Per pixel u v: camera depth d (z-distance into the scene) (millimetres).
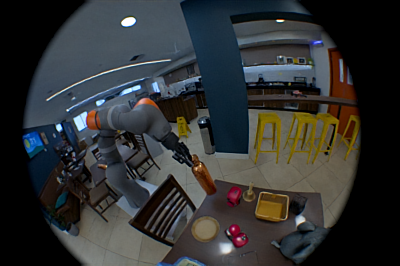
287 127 2153
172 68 5174
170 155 2495
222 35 993
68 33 396
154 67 4778
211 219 476
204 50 1196
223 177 1585
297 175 1078
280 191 476
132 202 728
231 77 1252
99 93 4646
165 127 435
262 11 589
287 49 2154
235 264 234
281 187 1066
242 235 310
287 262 131
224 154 1921
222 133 1740
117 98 6978
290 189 972
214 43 1093
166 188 641
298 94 986
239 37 2576
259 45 2720
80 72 1529
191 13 930
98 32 799
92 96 4357
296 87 2278
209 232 417
